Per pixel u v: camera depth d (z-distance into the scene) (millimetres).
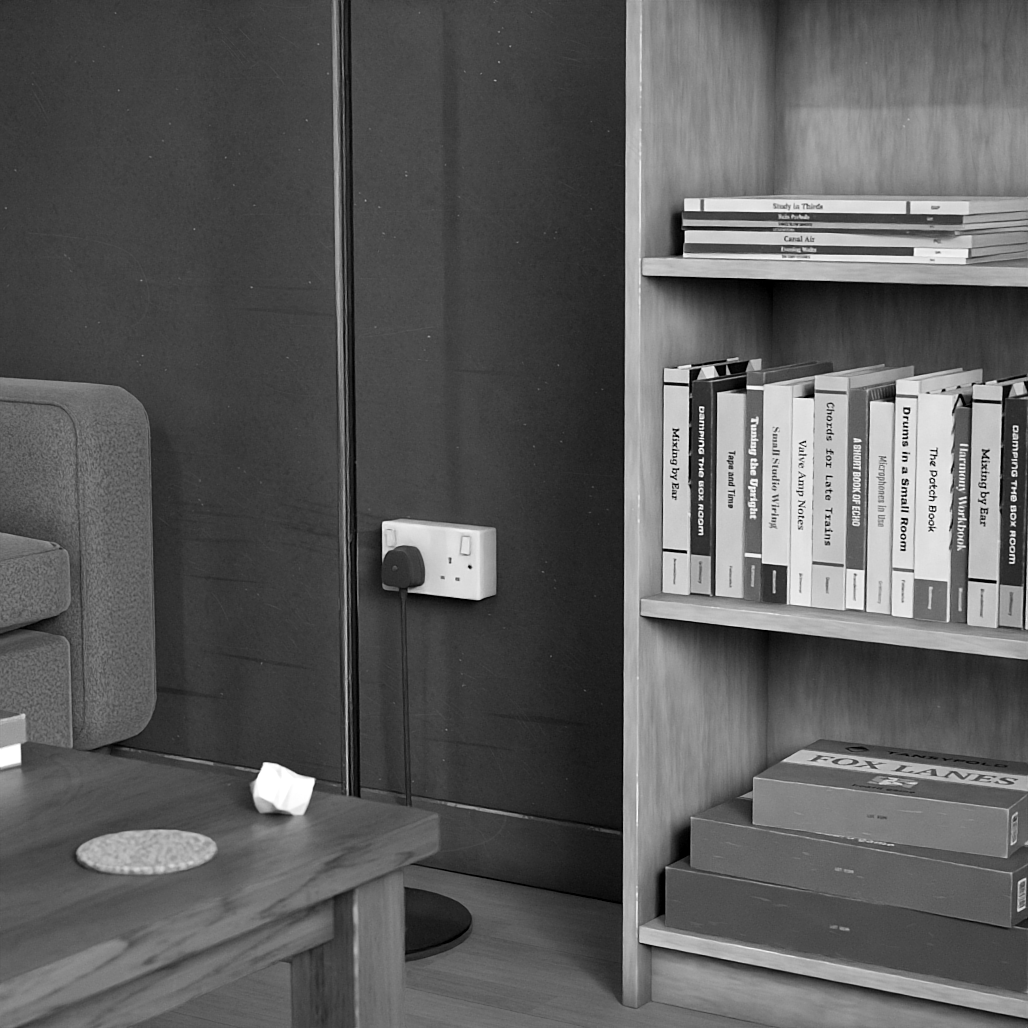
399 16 3033
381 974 1779
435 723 3137
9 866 1660
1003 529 2402
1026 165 2595
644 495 2568
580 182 2923
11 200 3420
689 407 2569
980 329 2645
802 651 2809
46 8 3342
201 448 3290
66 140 3352
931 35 2634
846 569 2503
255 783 1787
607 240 2912
